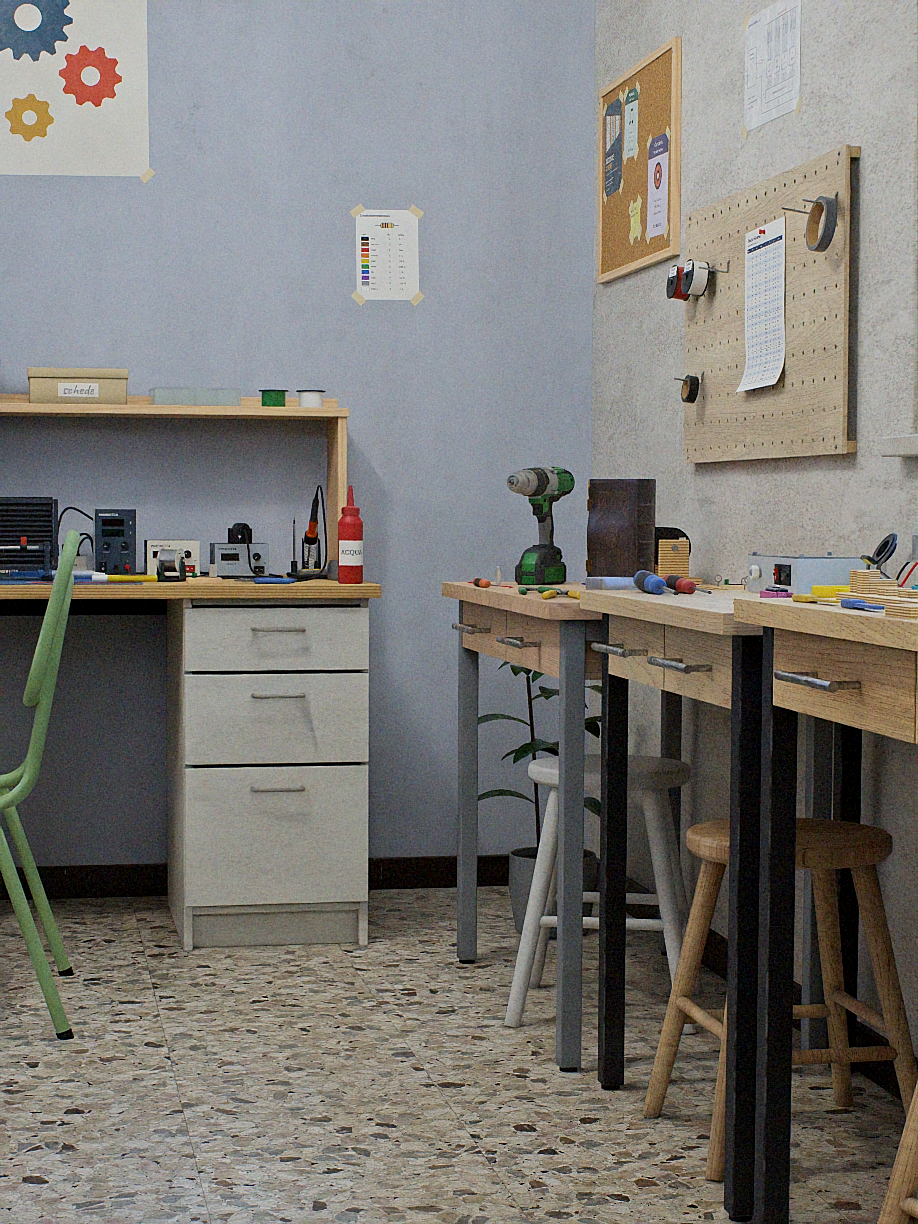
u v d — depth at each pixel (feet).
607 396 16.189
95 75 15.738
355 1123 10.187
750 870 8.701
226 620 13.999
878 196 10.953
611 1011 10.760
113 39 15.751
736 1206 8.766
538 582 13.277
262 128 16.009
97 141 15.767
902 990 10.694
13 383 15.740
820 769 11.318
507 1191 9.180
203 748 14.013
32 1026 12.033
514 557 16.573
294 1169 9.466
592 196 16.548
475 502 16.488
